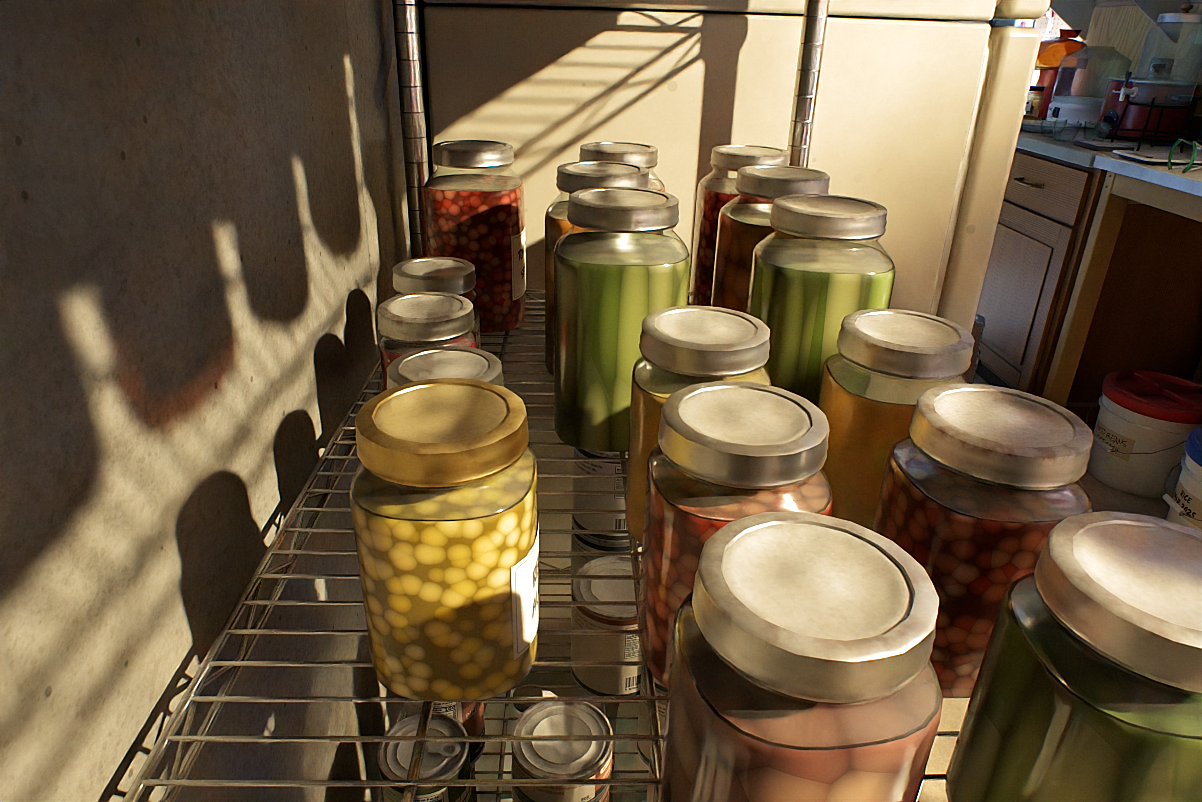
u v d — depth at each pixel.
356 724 0.719
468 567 0.320
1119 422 2.216
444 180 0.772
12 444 0.269
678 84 0.885
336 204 0.644
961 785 0.296
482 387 0.355
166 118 0.370
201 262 0.408
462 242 0.737
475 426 0.325
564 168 0.634
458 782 0.318
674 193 0.938
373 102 0.760
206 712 0.417
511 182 0.771
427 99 1.044
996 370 2.731
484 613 0.333
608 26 0.857
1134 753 0.227
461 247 0.739
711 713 0.227
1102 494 2.245
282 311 0.525
